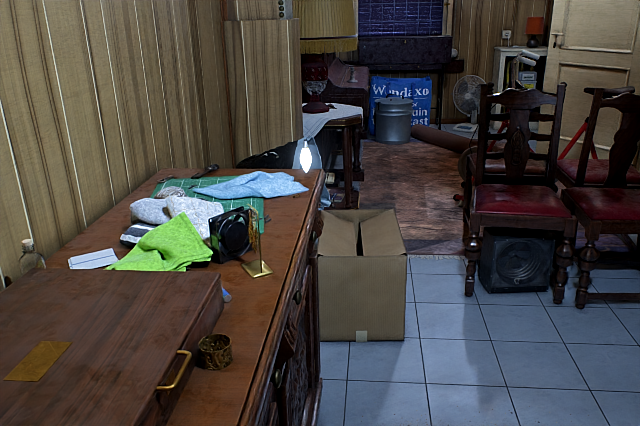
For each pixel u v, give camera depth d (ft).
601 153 13.838
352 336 7.704
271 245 3.779
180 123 6.297
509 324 8.073
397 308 7.524
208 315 2.725
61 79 3.890
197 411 2.250
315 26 9.929
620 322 8.054
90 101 4.291
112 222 4.253
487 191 8.840
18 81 3.419
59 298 2.709
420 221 11.851
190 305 2.617
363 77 14.875
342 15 10.104
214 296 2.826
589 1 13.377
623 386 6.736
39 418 1.918
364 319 7.596
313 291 5.684
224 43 8.031
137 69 5.136
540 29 18.906
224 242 3.507
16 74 3.400
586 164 9.201
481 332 7.896
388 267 7.299
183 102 6.388
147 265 3.318
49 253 3.770
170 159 6.000
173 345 2.311
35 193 3.606
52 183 3.795
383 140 18.281
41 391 2.053
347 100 13.124
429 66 19.446
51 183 3.784
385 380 6.947
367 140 18.863
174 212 3.731
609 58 13.176
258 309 2.991
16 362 2.225
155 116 5.573
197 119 6.903
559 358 7.287
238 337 2.744
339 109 11.382
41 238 3.677
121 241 3.764
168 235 3.596
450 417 6.306
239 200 4.633
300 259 3.667
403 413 6.385
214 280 2.851
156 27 5.571
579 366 7.119
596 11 13.264
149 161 5.437
